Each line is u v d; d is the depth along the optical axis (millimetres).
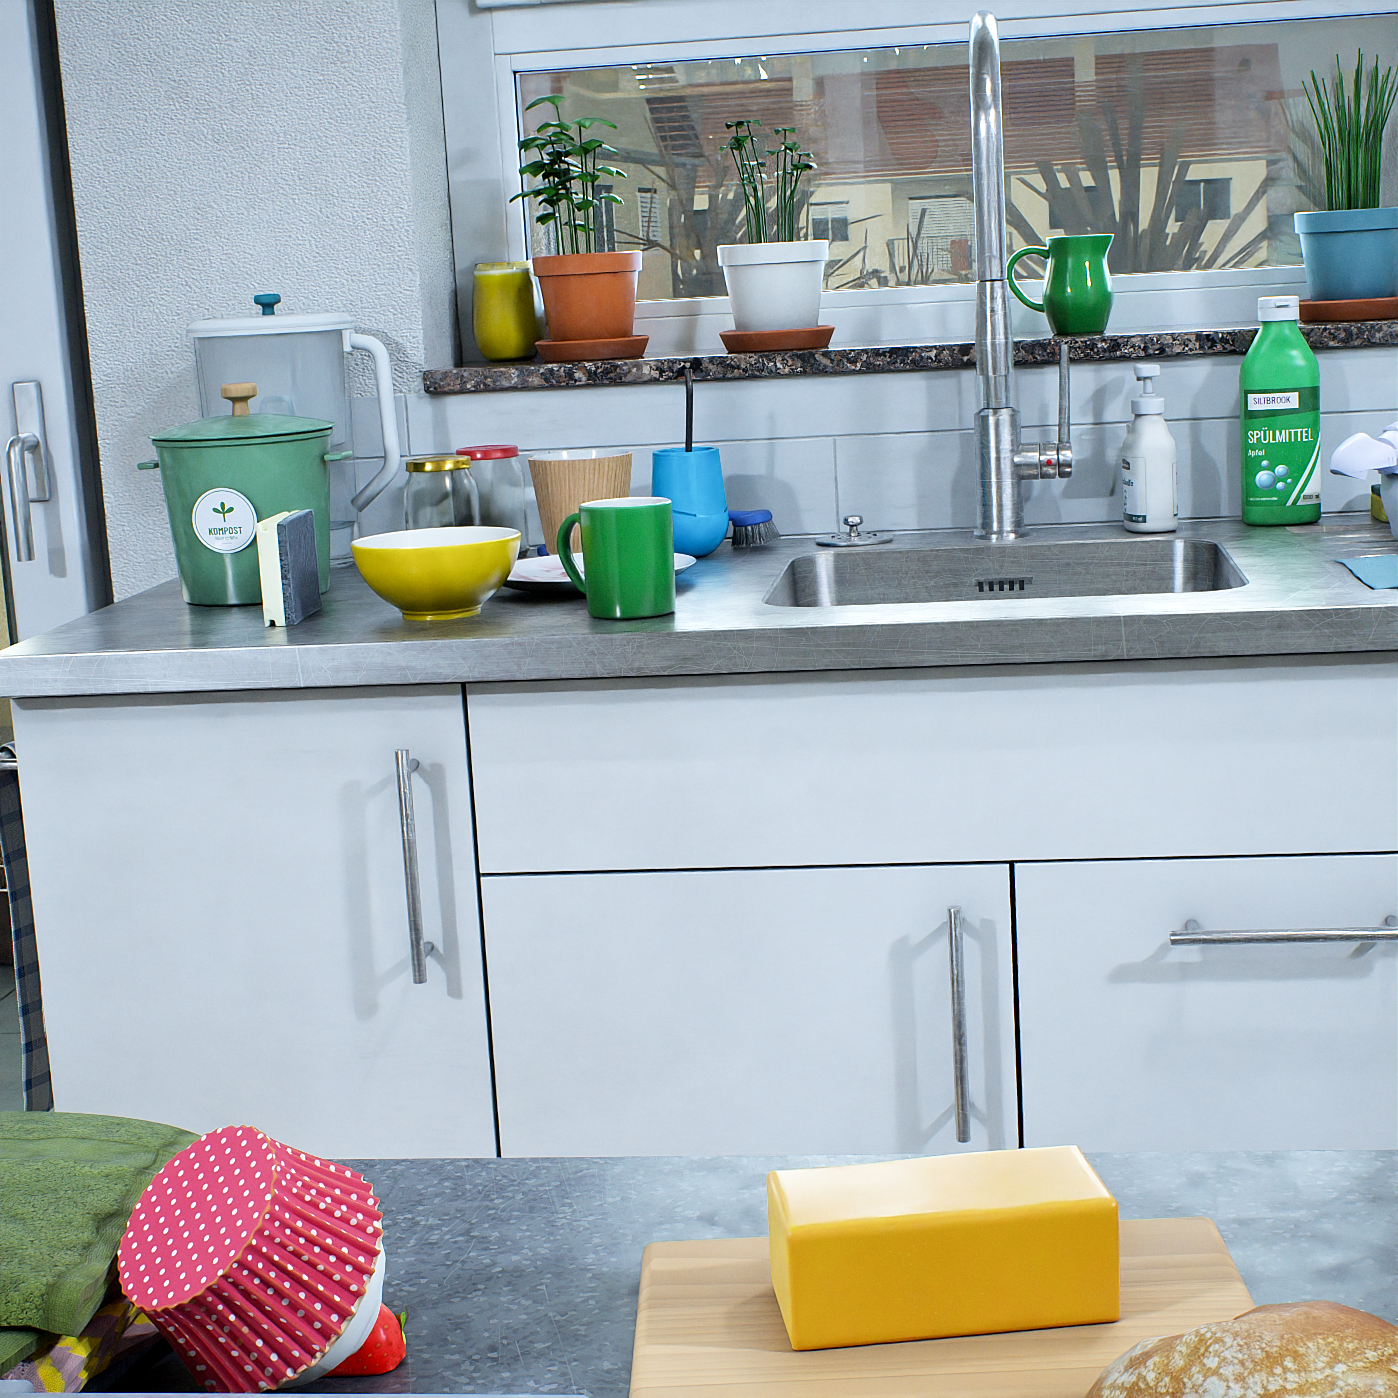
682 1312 669
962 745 1981
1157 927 1990
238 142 2545
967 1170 667
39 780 2084
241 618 2176
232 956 2092
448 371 2541
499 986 2068
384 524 2594
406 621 2099
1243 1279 697
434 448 2572
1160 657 1919
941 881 2004
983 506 2437
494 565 2074
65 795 2084
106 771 2075
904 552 2404
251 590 2250
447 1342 686
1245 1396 508
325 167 2539
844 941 2024
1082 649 1923
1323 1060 1993
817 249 2527
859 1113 2050
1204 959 1990
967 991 2019
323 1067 2101
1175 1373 522
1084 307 2502
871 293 2667
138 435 2617
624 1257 737
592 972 2056
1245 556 2206
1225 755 1957
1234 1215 743
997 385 2417
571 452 2436
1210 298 2620
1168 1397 518
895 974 2024
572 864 2040
